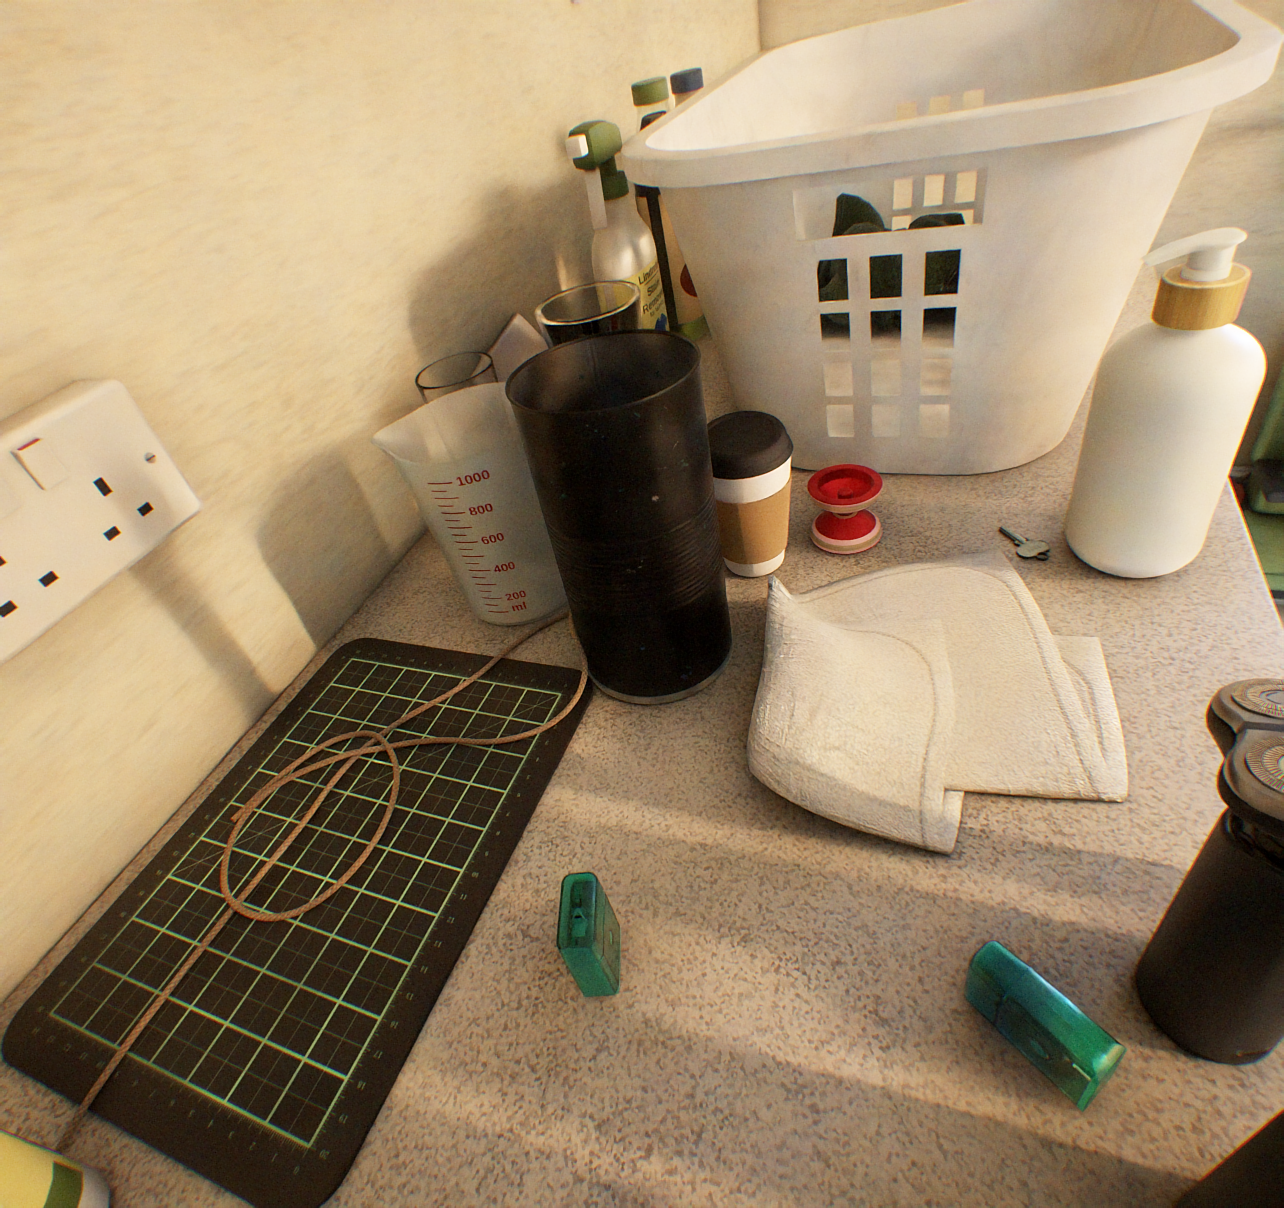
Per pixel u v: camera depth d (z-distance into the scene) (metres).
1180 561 0.445
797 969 0.329
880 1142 0.277
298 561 0.550
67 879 0.420
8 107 0.366
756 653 0.481
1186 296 0.370
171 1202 0.308
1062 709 0.397
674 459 0.368
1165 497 0.417
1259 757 0.201
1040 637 0.438
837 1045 0.303
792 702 0.392
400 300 0.624
